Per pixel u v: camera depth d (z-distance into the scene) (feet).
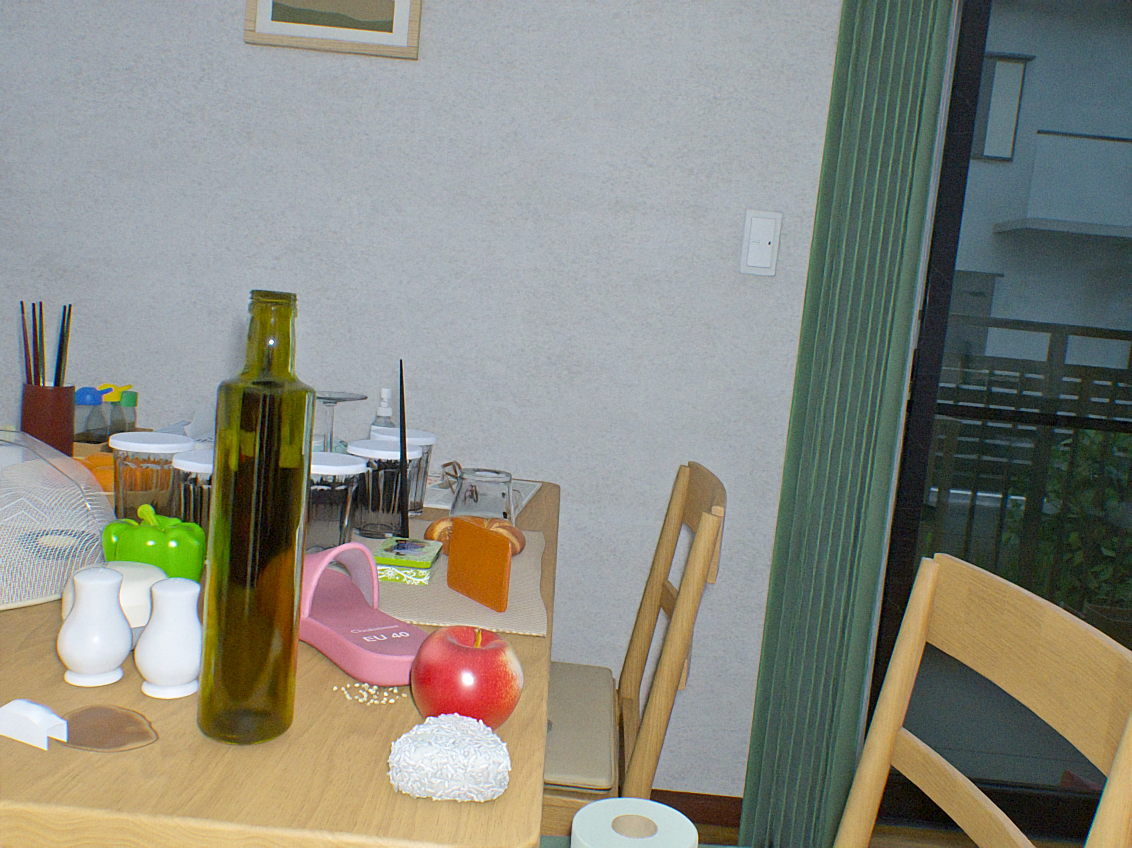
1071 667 2.788
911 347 6.361
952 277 6.690
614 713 4.980
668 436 6.545
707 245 6.414
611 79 6.312
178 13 6.295
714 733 6.751
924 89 5.927
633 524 6.607
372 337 6.495
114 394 5.244
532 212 6.403
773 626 6.181
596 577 6.647
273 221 6.424
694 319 6.464
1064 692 2.810
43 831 1.852
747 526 6.602
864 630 6.151
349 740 2.239
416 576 3.449
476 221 6.412
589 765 4.211
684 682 4.107
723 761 6.771
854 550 6.105
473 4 6.273
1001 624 3.173
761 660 6.138
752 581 6.640
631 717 5.069
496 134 6.354
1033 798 7.062
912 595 3.562
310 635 2.756
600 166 6.369
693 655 6.696
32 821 1.851
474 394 6.528
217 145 6.377
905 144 5.917
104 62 6.330
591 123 6.342
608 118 6.338
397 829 1.889
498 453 6.567
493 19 6.281
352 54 6.311
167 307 6.487
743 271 6.407
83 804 1.869
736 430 6.536
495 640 2.357
